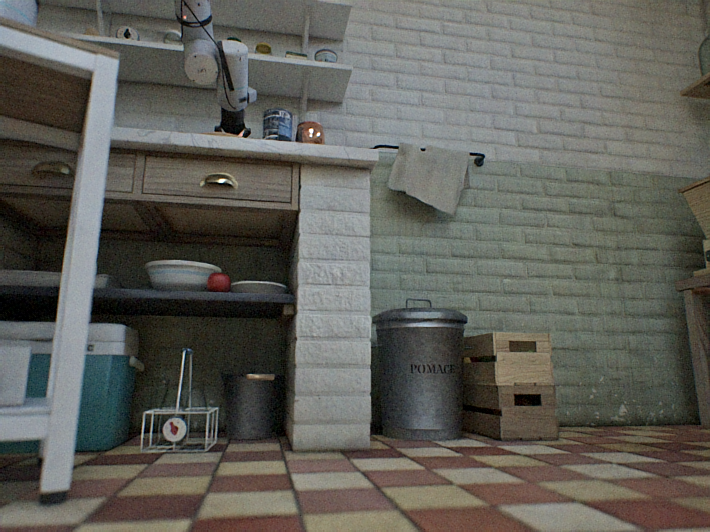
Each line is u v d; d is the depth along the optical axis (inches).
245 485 36.52
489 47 90.84
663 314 85.92
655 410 81.92
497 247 82.81
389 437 64.00
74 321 33.28
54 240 70.60
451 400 62.91
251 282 58.15
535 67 91.77
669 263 88.28
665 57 97.91
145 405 68.26
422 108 85.81
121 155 53.97
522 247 83.68
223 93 62.05
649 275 87.01
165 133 53.50
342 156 56.67
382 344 66.38
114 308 62.15
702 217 79.92
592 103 92.44
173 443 51.25
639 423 81.02
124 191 53.27
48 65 36.17
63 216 62.80
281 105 81.04
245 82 62.16
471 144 86.10
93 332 53.55
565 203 87.04
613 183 89.61
